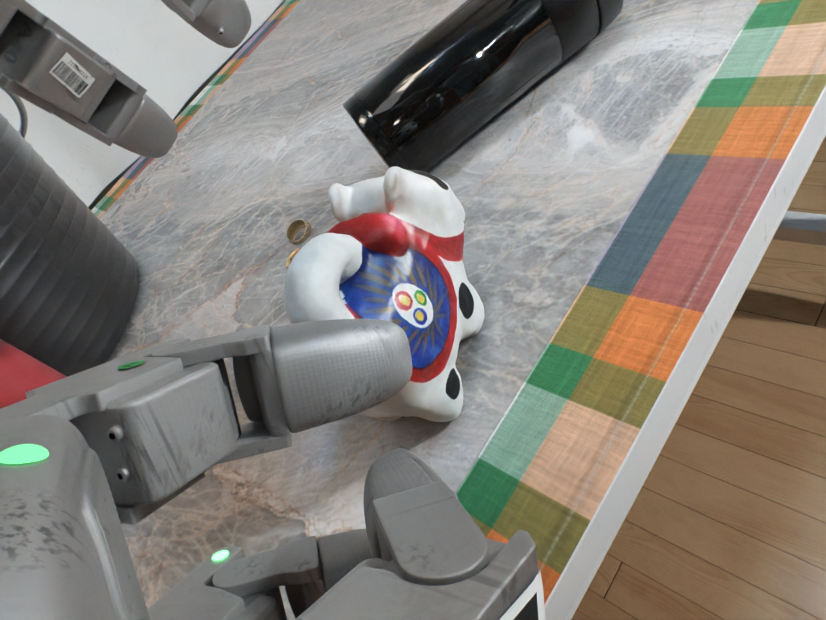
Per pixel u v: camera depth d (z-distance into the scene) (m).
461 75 0.341
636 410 0.221
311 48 0.676
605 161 0.308
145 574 0.309
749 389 0.965
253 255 0.453
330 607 0.078
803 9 0.297
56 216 0.444
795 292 1.018
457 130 0.359
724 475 0.910
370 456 0.275
